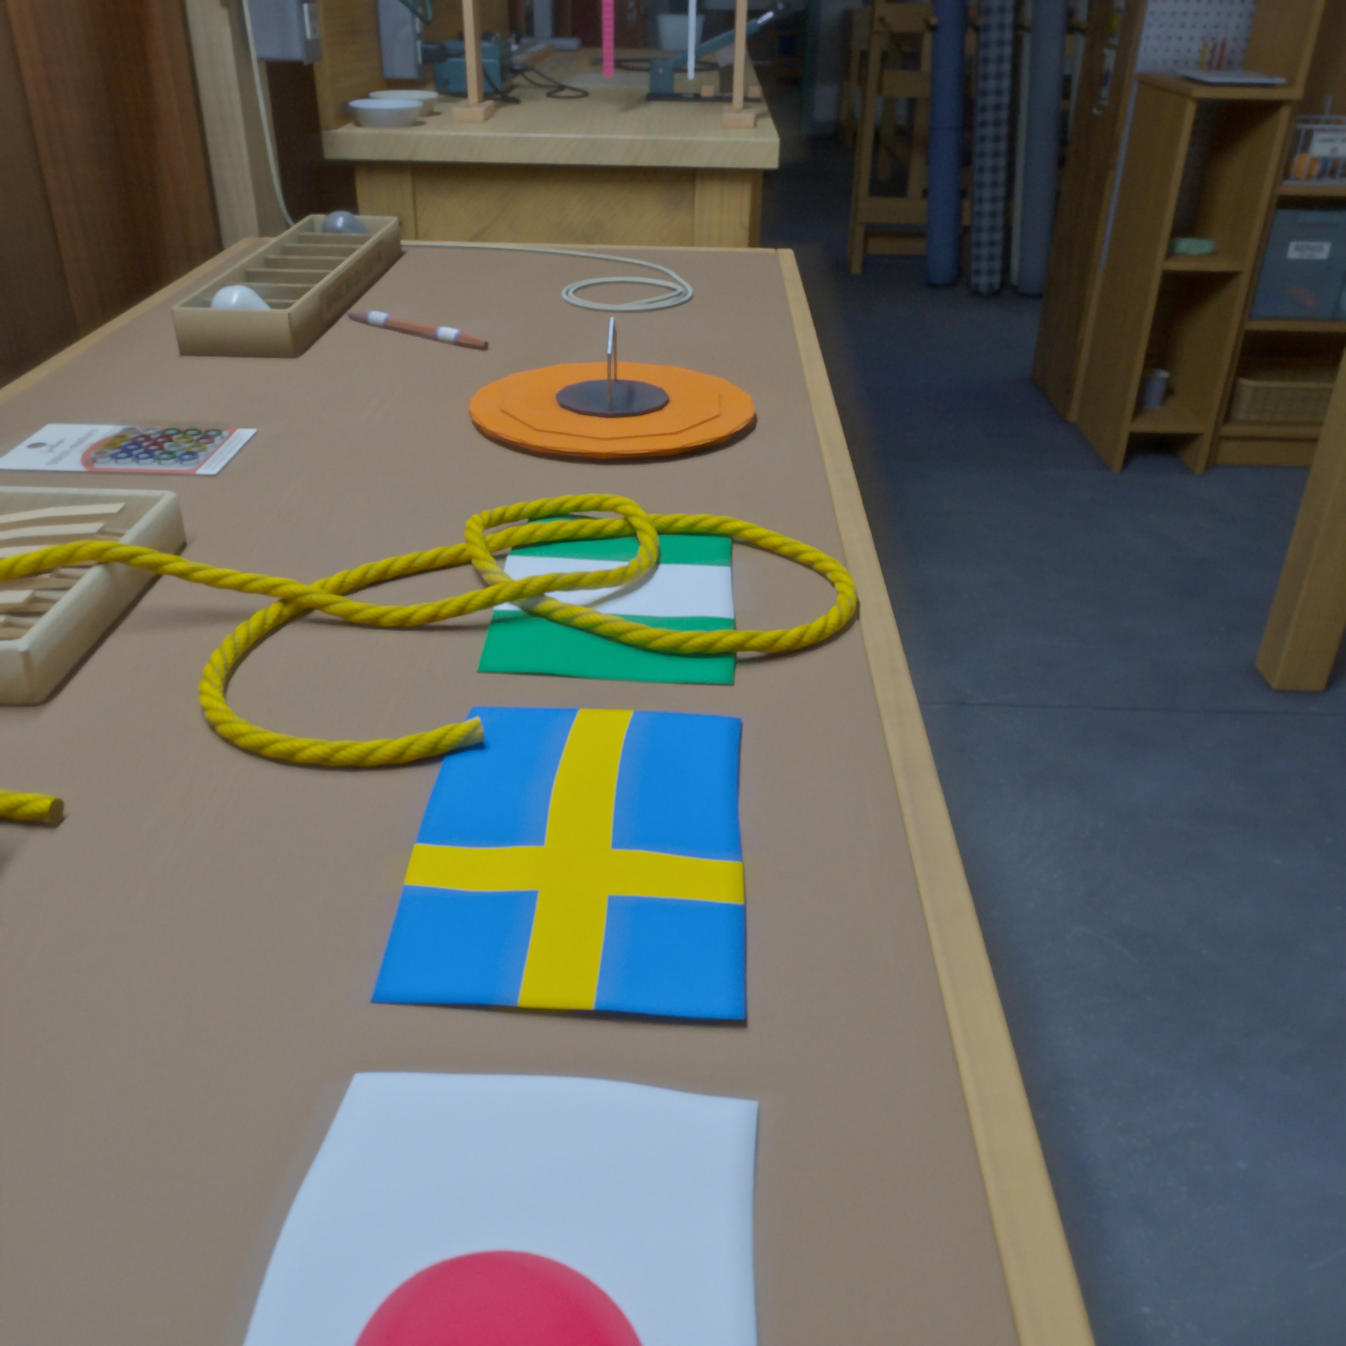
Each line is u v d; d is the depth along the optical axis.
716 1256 0.269
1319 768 1.961
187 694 0.467
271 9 1.118
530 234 1.579
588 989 0.333
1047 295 3.594
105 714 0.454
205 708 0.446
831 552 0.586
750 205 1.548
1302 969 1.570
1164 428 3.019
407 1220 0.272
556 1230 0.273
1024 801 1.872
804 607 0.537
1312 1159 1.321
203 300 0.877
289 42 1.131
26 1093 0.304
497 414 0.726
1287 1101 1.388
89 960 0.344
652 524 0.577
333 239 1.082
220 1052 0.317
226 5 1.103
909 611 2.407
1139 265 2.928
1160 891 1.696
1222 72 2.761
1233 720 2.081
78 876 0.375
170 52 1.081
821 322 4.276
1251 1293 1.187
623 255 1.147
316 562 0.568
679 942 0.350
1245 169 2.834
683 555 0.572
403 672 0.483
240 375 0.811
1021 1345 0.255
